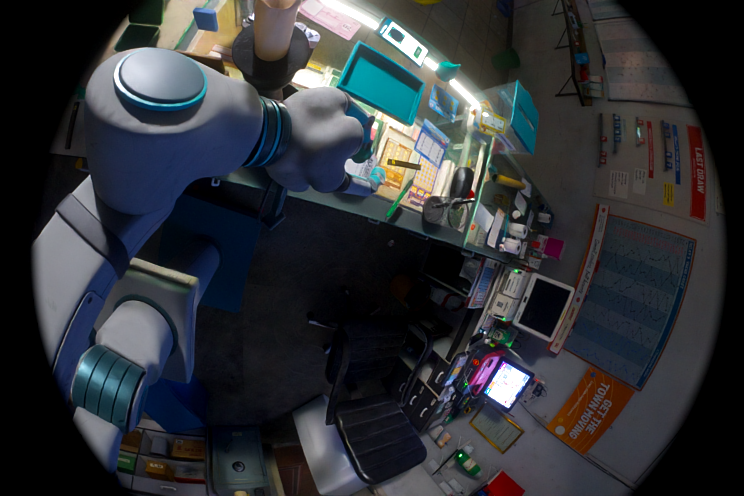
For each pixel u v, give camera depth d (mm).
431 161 511
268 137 126
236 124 94
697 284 353
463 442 1526
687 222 434
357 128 172
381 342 1216
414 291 1449
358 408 1100
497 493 876
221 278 837
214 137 86
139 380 162
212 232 767
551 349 1145
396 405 1204
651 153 618
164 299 287
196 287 351
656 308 596
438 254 1684
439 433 1775
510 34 1555
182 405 801
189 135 66
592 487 457
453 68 391
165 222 637
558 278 1254
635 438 414
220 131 87
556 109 1267
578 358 995
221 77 77
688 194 406
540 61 1312
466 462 1312
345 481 981
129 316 210
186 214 683
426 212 534
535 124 444
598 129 963
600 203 1013
